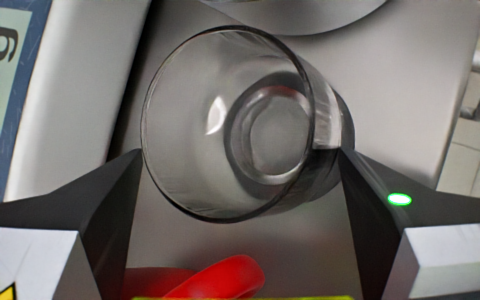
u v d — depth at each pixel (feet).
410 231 0.276
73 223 0.302
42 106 0.578
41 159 0.600
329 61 0.595
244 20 0.555
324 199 0.585
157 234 0.722
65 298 0.254
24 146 0.576
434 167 0.516
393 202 0.323
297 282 0.595
